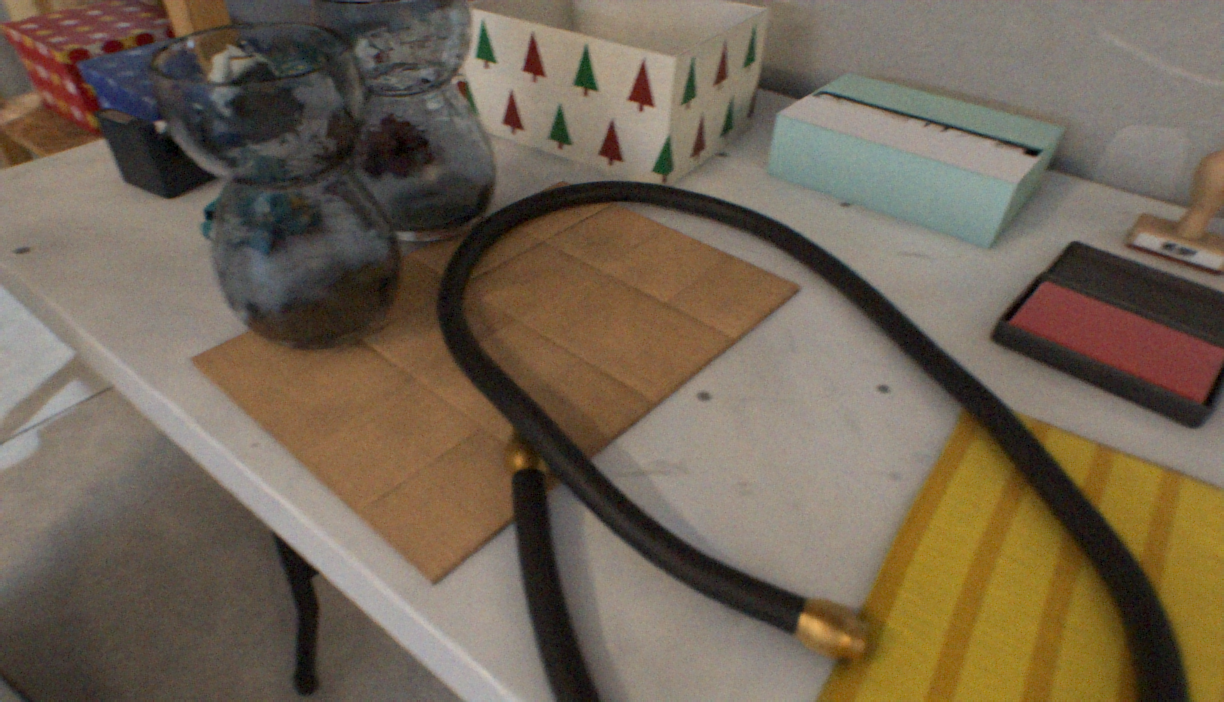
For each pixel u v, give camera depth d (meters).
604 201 0.550
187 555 1.194
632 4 0.670
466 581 0.314
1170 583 0.317
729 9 0.622
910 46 0.652
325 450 0.363
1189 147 0.565
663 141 0.555
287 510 0.344
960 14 0.615
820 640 0.277
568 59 0.564
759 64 0.633
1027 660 0.289
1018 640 0.296
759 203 0.566
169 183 0.549
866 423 0.389
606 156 0.594
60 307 0.453
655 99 0.540
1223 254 0.493
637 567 0.321
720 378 0.414
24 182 0.571
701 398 0.402
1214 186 0.477
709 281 0.478
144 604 1.128
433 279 0.474
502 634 0.296
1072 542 0.332
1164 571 0.321
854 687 0.279
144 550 1.200
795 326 0.451
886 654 0.289
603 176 0.595
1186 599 0.311
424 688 1.038
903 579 0.314
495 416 0.383
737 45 0.584
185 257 0.496
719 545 0.330
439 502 0.340
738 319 0.448
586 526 0.337
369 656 1.071
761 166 0.614
